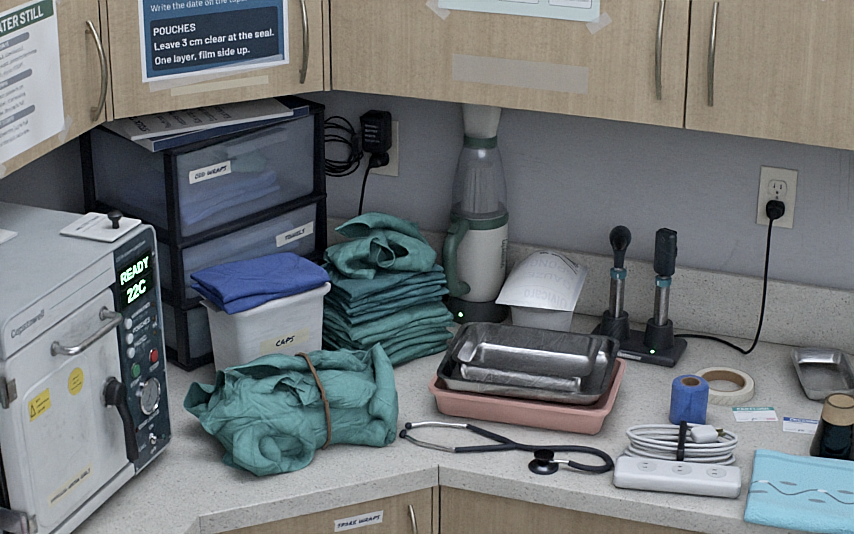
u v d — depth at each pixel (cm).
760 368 254.8
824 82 211.4
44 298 188.9
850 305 255.5
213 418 223.3
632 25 219.5
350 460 226.8
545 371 233.3
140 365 215.5
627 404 243.2
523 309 253.5
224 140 246.1
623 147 262.7
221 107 251.7
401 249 256.8
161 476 221.9
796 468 218.1
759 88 215.7
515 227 277.0
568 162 267.8
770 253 259.8
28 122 207.2
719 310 265.7
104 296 203.2
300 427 223.1
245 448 219.2
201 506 214.0
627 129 261.1
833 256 255.3
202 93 233.5
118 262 205.4
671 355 255.7
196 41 229.7
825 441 222.4
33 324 187.3
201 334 255.5
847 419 220.2
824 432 222.4
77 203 283.0
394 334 255.3
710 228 262.3
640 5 217.7
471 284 269.6
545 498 220.5
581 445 230.6
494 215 264.3
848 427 220.7
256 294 237.5
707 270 264.7
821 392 241.5
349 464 225.7
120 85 227.1
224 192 250.2
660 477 215.9
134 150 249.0
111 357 207.3
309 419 225.2
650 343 258.1
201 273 243.9
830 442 221.8
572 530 224.0
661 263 253.2
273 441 222.7
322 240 271.6
